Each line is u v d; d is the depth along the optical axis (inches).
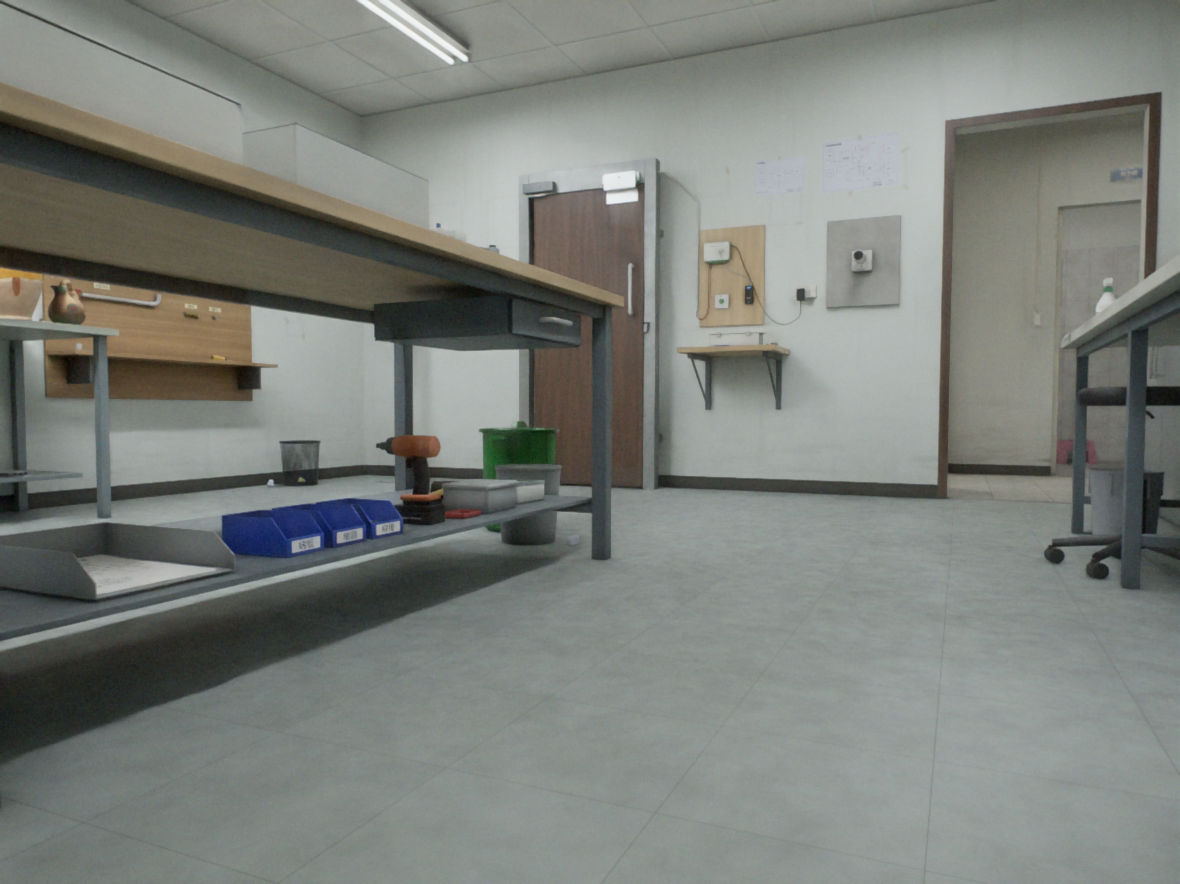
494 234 226.04
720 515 151.46
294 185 53.49
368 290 91.58
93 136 41.12
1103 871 33.90
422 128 234.34
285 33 189.52
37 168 40.57
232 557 56.21
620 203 203.10
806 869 34.00
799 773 43.06
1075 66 168.29
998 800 40.10
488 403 229.01
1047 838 36.52
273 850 35.37
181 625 72.59
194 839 36.27
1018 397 251.10
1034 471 249.92
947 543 119.42
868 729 49.07
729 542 119.88
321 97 227.97
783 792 40.89
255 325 208.39
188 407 190.83
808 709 52.36
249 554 63.19
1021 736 48.06
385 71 210.52
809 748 46.27
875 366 186.60
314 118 225.70
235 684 56.91
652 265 200.11
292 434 220.70
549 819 38.13
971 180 254.01
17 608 45.91
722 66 198.21
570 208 208.73
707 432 203.43
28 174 47.06
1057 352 250.56
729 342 192.64
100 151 42.87
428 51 198.79
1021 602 82.19
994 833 36.95
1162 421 142.66
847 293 187.33
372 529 70.95
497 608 79.16
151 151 44.06
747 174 196.78
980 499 180.77
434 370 235.99
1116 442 315.49
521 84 218.66
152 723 49.75
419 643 67.11
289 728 49.02
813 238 191.08
